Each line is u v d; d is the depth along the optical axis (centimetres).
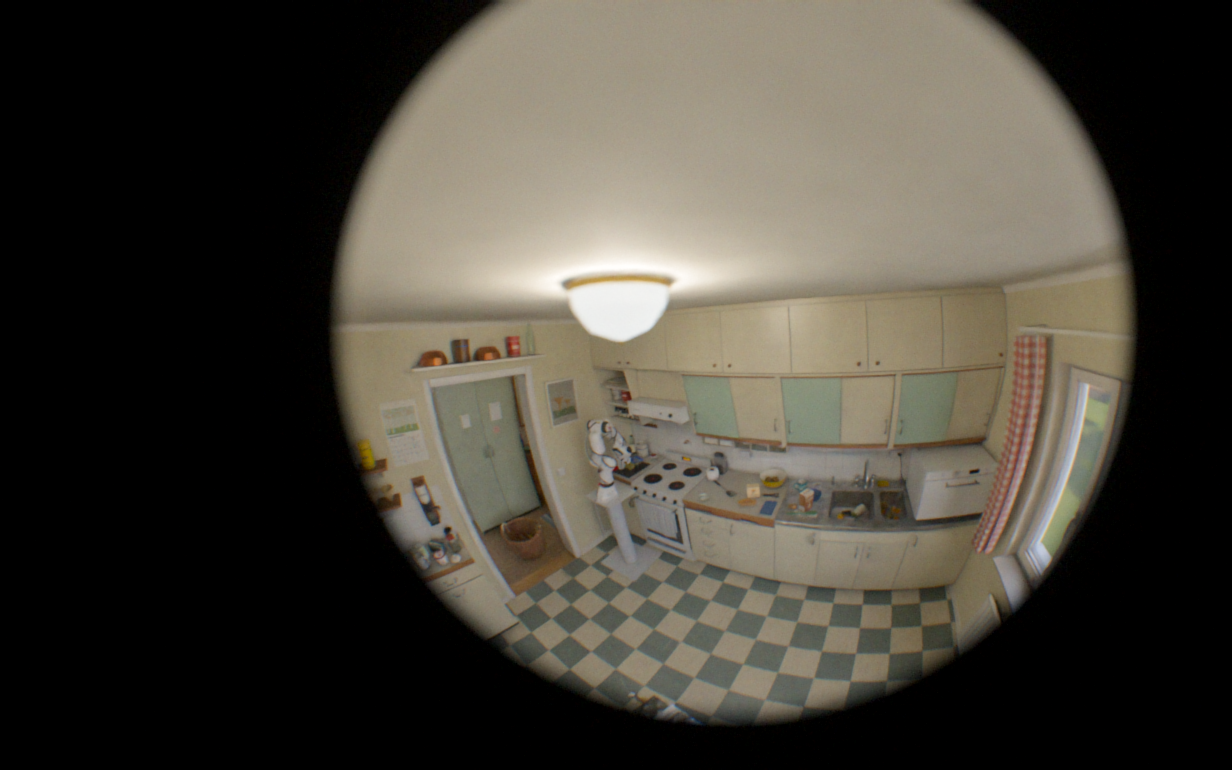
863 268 74.6
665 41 8.3
